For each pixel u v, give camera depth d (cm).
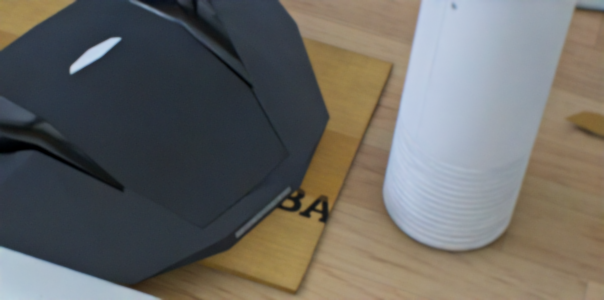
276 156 68.0
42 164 64.6
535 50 59.1
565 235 69.2
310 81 72.2
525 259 68.0
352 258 67.7
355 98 74.7
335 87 75.2
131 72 68.3
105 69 68.2
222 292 66.1
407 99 64.8
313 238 68.0
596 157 73.0
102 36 70.4
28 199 64.1
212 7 72.7
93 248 63.7
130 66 68.5
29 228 63.7
